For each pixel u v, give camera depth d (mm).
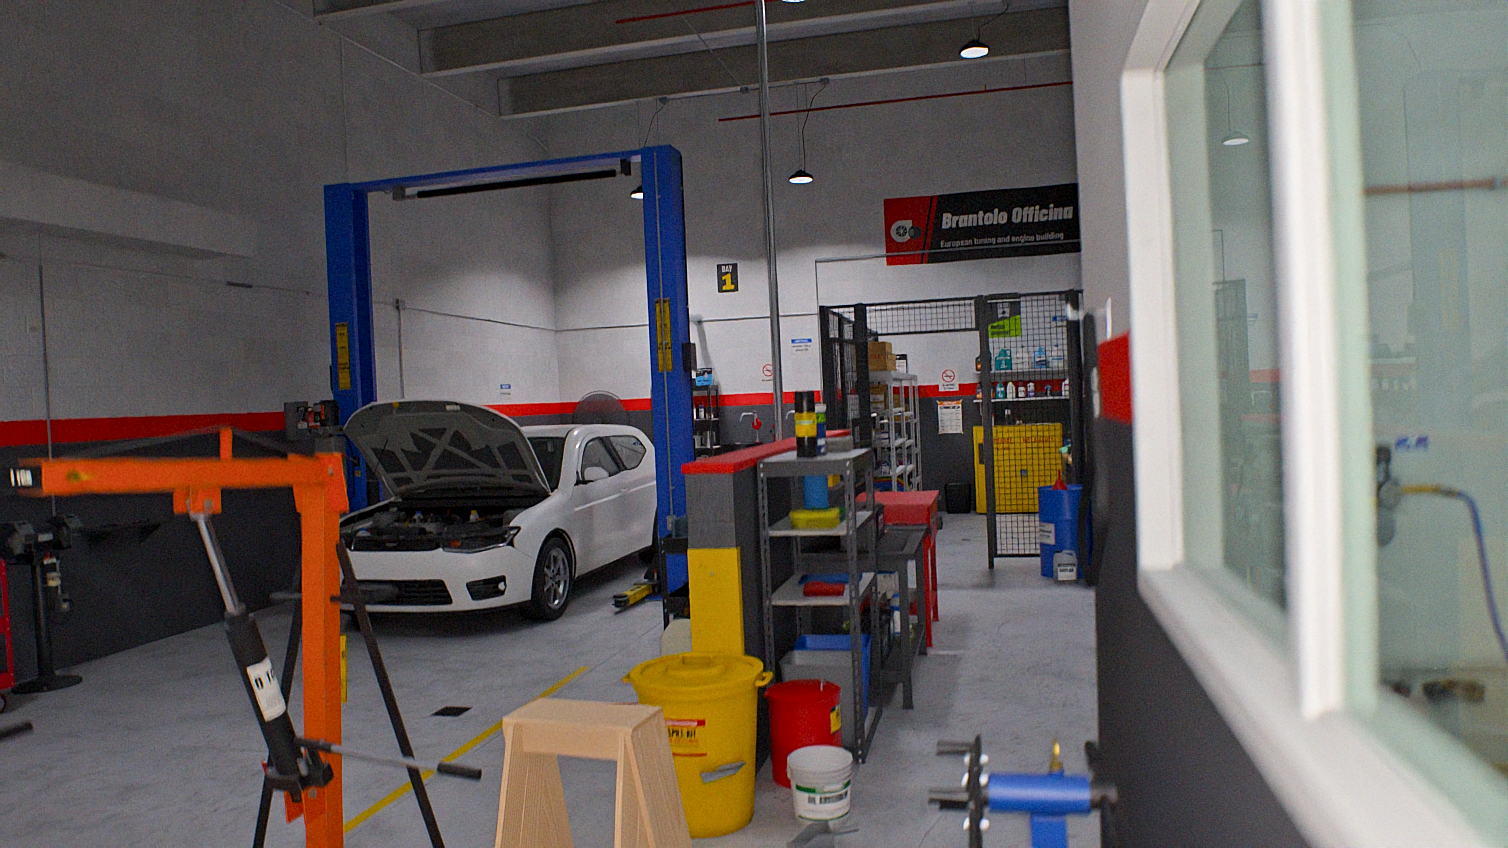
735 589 4078
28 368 6417
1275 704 914
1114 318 1925
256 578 8430
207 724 5252
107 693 5921
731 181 13887
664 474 8329
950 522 12206
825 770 3670
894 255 13392
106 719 5384
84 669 6536
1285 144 867
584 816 3900
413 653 6706
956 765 4260
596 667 6160
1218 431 1604
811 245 13655
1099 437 1856
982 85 13058
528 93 12941
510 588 7093
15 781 4435
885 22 11682
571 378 14533
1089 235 2330
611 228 14318
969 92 12627
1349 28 849
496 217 12903
